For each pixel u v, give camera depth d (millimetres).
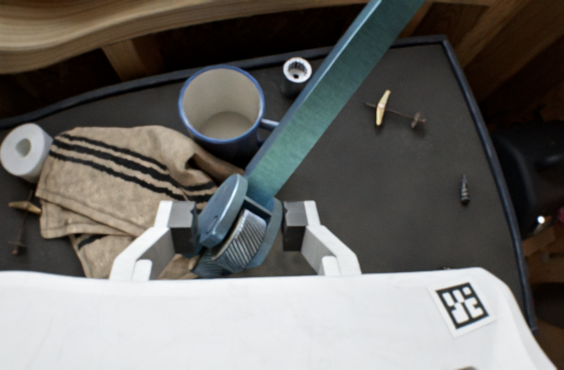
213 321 98
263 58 432
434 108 453
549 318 1254
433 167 432
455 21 564
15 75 526
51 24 330
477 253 412
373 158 426
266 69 438
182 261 357
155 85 414
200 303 101
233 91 366
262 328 98
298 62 401
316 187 409
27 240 354
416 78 461
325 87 145
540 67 1002
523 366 88
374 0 143
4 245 349
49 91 603
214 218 142
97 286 101
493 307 108
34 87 570
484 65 823
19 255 349
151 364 86
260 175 154
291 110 155
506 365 90
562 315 1181
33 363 79
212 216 147
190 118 352
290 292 107
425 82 461
